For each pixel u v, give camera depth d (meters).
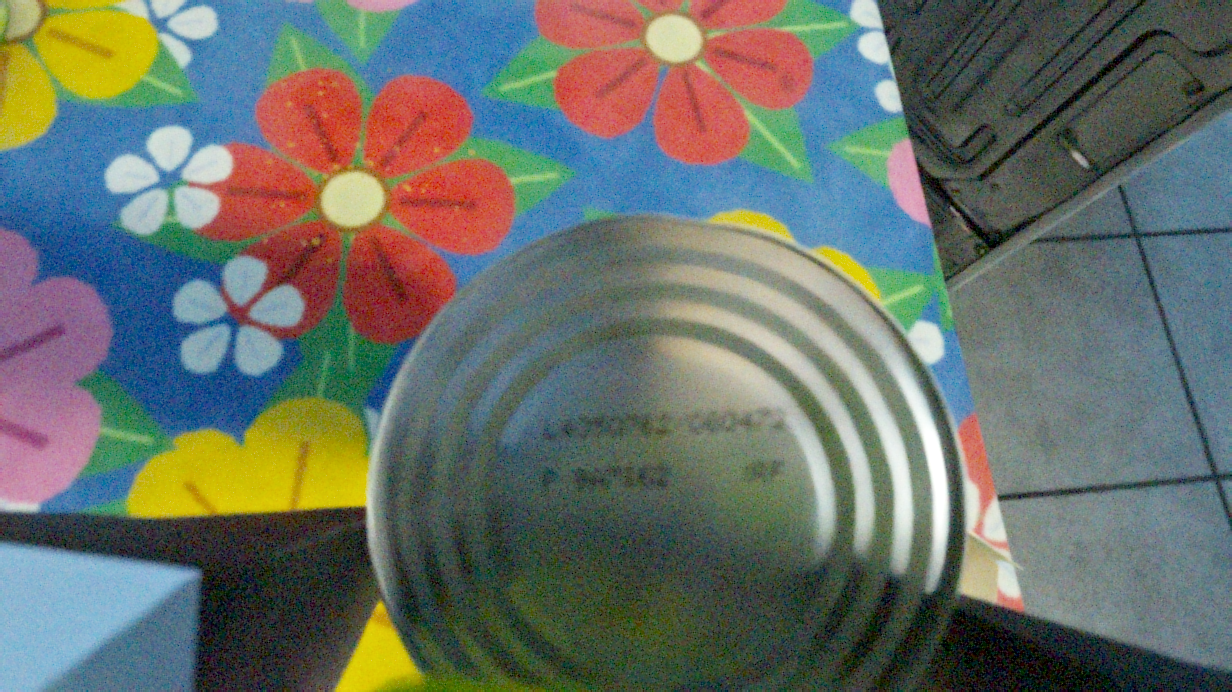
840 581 0.089
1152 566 1.026
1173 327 1.142
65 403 0.252
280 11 0.306
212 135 0.287
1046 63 0.661
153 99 0.289
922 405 0.087
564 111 0.303
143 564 0.055
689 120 0.307
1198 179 1.230
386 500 0.094
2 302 0.261
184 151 0.284
